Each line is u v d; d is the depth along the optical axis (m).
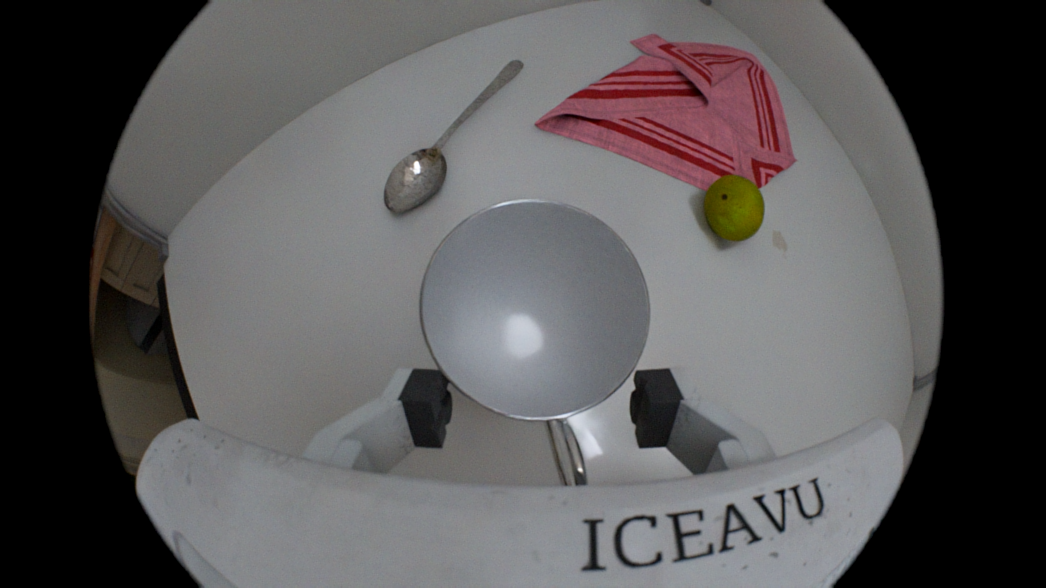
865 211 0.394
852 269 0.361
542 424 0.302
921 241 0.248
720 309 0.333
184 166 0.265
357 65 0.351
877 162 0.335
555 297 0.157
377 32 0.321
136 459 0.304
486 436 0.297
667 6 0.458
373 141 0.353
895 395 0.323
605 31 0.417
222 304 0.305
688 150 0.372
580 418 0.304
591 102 0.370
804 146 0.403
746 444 0.064
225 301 0.306
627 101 0.380
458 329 0.138
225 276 0.312
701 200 0.359
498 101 0.372
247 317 0.304
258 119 0.315
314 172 0.342
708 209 0.322
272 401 0.289
